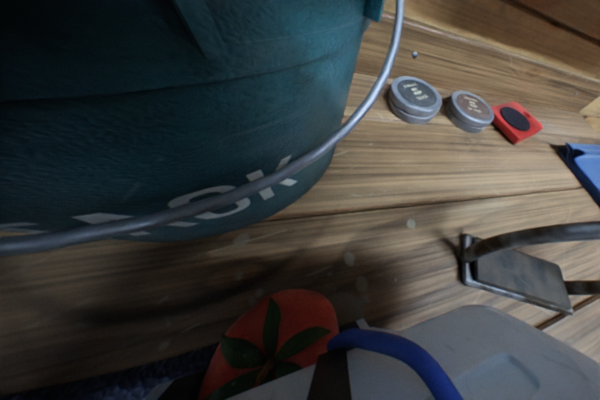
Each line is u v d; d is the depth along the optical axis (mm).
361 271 145
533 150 337
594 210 290
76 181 50
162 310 104
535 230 113
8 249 52
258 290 121
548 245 220
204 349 100
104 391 85
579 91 464
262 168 90
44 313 92
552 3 300
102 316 97
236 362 76
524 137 312
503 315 89
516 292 162
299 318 91
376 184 194
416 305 144
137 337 97
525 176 284
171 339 100
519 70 368
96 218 63
